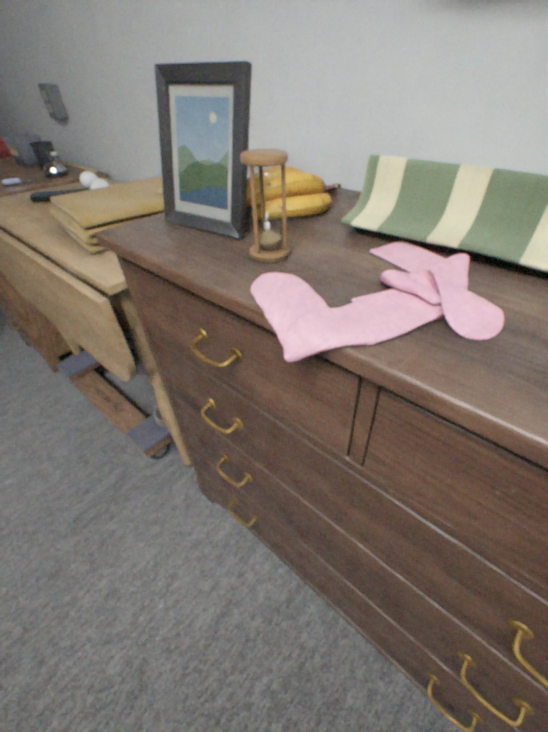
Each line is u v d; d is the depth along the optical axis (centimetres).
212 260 45.9
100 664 78.5
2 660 79.1
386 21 56.8
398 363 29.3
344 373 35.2
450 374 28.1
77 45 112.3
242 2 70.5
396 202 50.9
